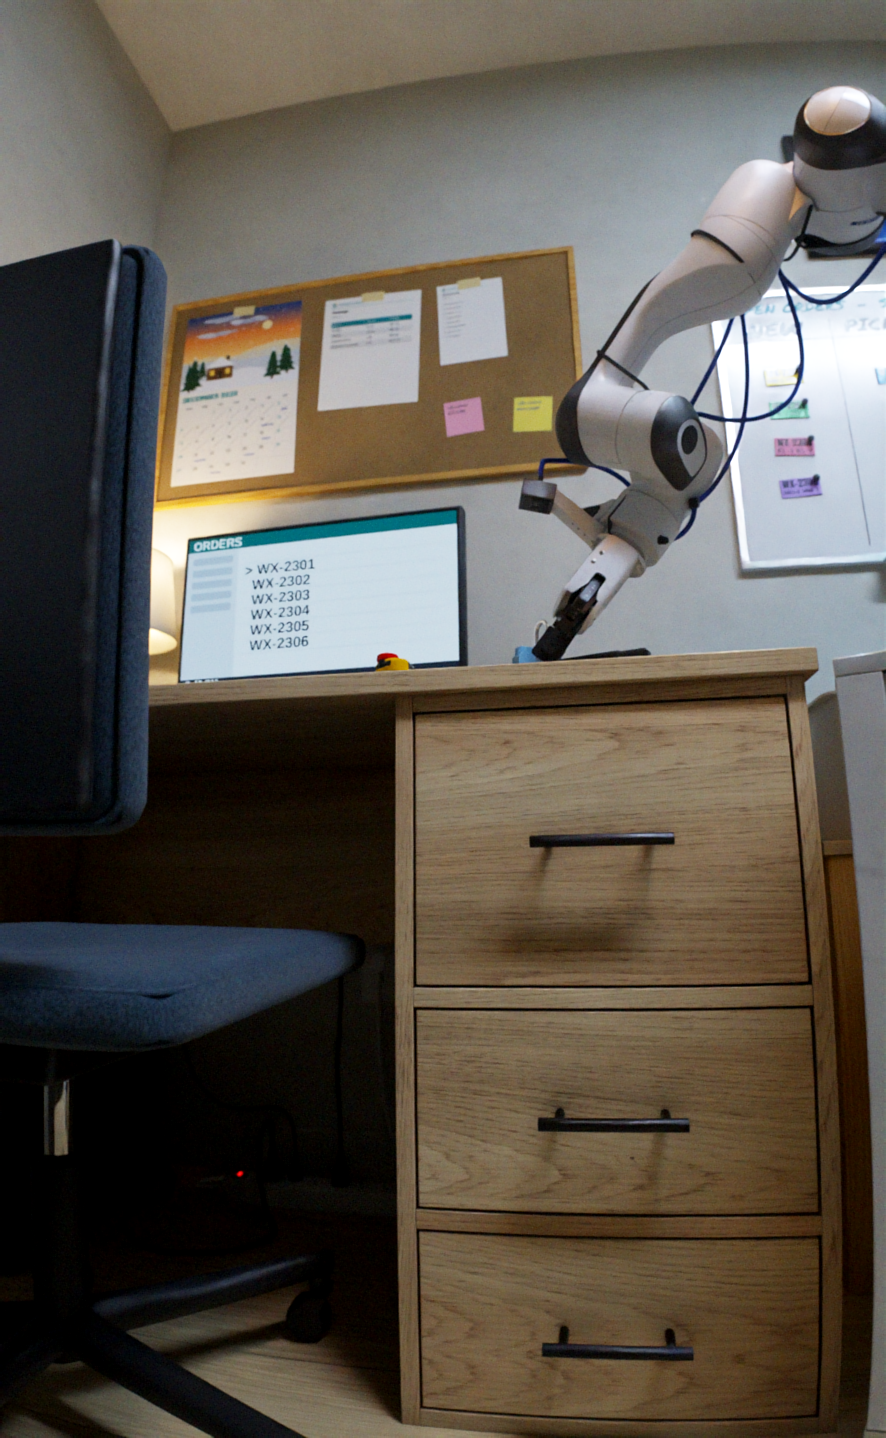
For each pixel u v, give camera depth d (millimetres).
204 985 515
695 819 729
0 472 482
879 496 1379
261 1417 525
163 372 1705
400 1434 640
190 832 1366
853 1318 790
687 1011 697
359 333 1625
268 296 1687
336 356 1622
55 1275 617
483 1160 697
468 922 743
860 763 588
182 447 1638
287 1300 886
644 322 915
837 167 777
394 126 1754
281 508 1582
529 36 1661
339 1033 1315
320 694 801
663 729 751
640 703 772
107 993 474
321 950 741
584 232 1605
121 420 498
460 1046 721
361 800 1328
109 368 485
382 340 1612
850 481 1393
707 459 930
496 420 1531
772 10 1562
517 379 1543
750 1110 670
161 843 1371
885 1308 506
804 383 1445
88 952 614
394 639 1310
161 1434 615
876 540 1364
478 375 1559
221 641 1380
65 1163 653
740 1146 665
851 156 761
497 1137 699
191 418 1650
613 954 717
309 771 1354
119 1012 465
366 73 1750
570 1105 695
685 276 869
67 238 1463
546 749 765
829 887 949
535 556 1473
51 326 490
